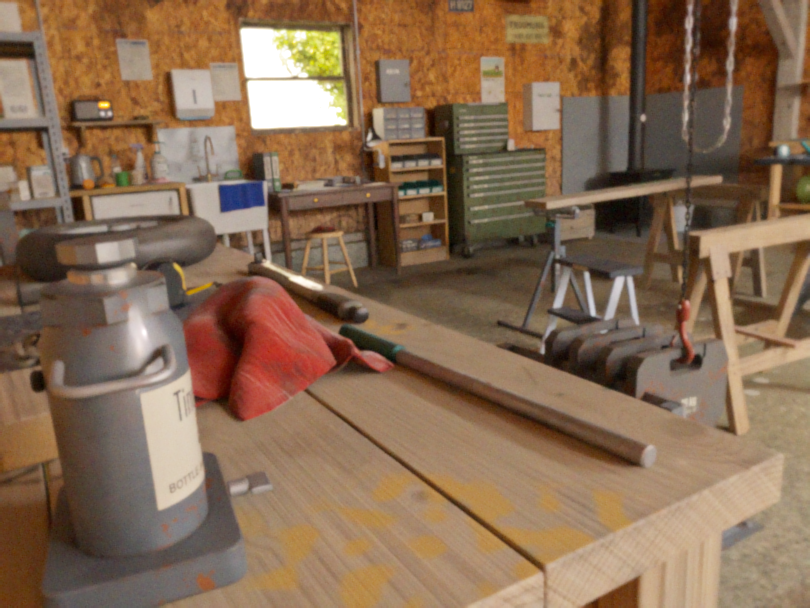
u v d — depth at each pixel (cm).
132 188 437.3
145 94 499.7
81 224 143.9
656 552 40.7
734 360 241.9
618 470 45.4
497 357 69.7
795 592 160.1
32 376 34.2
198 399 61.6
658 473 44.8
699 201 720.1
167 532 35.6
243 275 122.4
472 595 33.9
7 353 81.0
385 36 589.7
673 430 50.9
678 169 741.7
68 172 473.9
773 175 597.3
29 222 476.4
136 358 33.1
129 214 442.5
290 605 33.9
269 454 50.7
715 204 704.4
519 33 661.8
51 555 35.5
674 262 441.9
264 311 64.1
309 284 100.4
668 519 40.7
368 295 492.3
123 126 496.0
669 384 171.7
